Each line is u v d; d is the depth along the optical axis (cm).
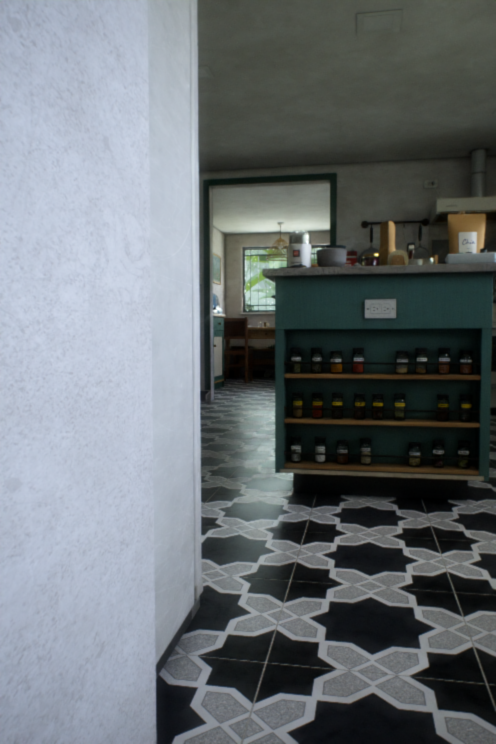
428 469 234.9
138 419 60.9
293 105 421.9
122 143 56.3
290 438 252.5
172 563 113.1
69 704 47.0
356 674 115.7
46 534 43.4
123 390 57.1
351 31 319.6
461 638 129.4
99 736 52.4
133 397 59.6
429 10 299.2
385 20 307.7
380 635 130.7
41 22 42.1
